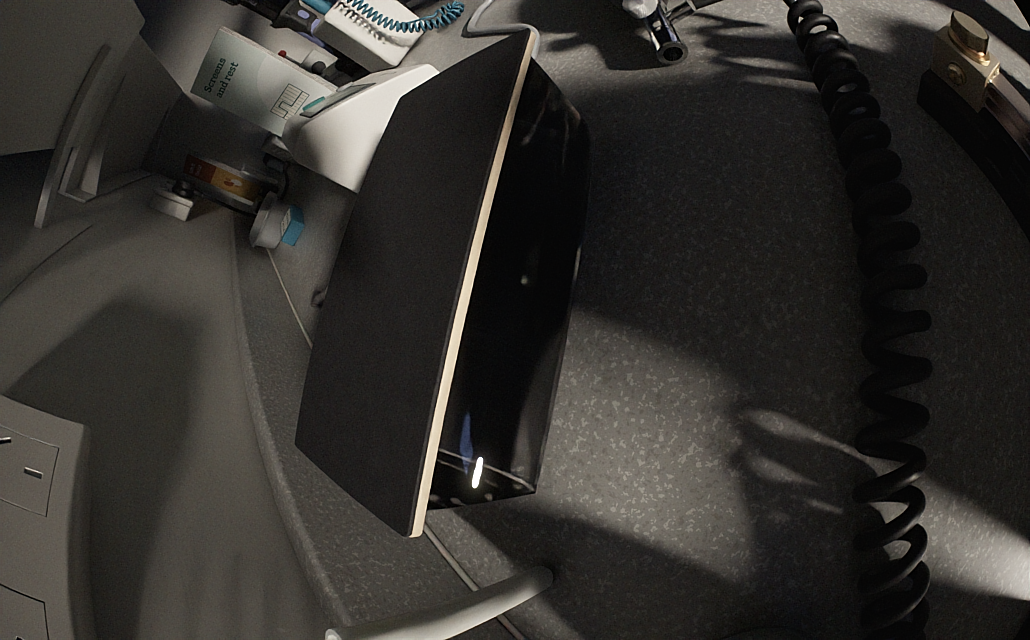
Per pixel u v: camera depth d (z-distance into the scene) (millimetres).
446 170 102
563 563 110
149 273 228
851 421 69
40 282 102
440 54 294
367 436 92
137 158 457
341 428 102
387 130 143
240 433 159
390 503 80
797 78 94
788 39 97
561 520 116
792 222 92
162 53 455
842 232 80
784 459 79
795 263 90
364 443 92
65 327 106
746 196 104
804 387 81
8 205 90
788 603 63
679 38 118
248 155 758
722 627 72
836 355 77
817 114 88
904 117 63
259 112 330
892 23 57
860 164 64
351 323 112
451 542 141
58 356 89
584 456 118
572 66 173
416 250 99
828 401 75
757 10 107
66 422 54
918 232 51
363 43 320
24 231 103
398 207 113
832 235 83
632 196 132
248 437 161
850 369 73
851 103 64
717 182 111
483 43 248
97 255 182
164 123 511
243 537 105
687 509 93
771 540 74
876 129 59
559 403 130
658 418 107
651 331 116
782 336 89
